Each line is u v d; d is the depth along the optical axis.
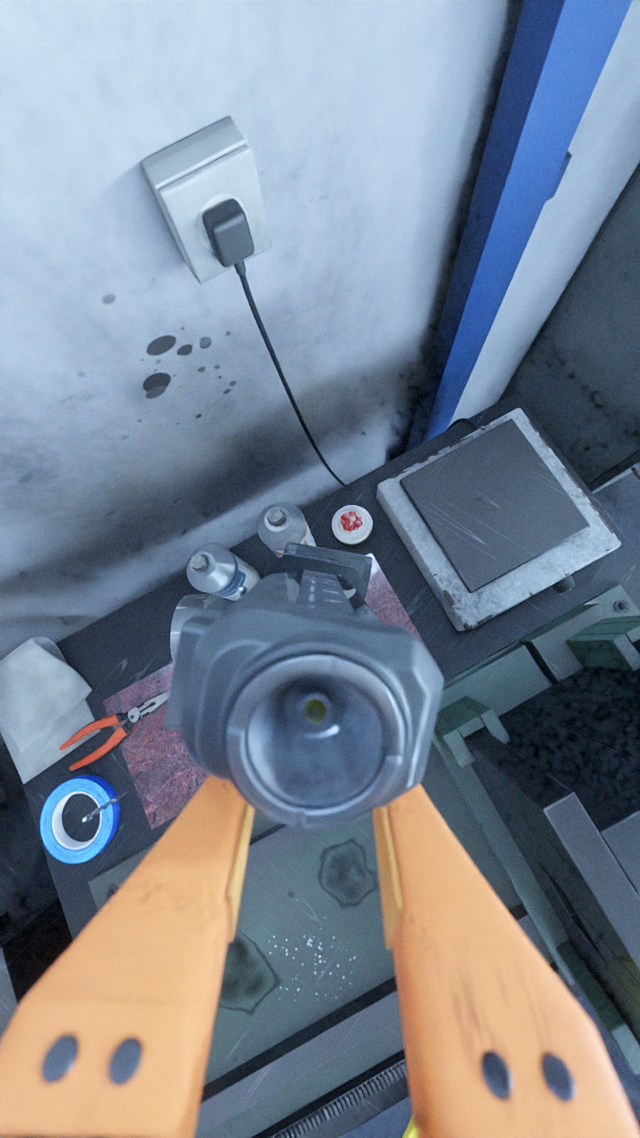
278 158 0.375
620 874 0.257
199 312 0.475
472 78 0.396
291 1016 0.547
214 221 0.338
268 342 0.486
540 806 0.273
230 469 0.819
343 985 0.549
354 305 0.587
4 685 0.647
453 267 0.618
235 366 0.578
